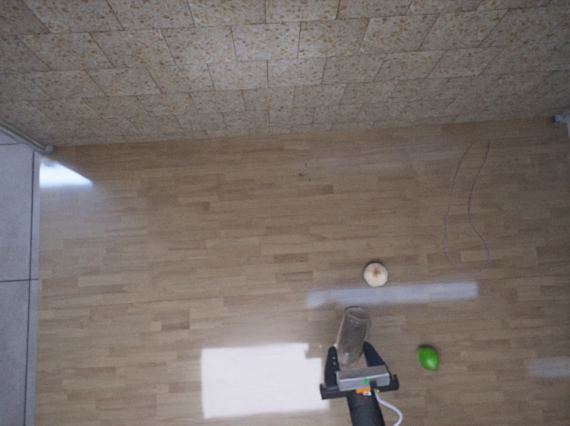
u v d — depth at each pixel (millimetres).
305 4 613
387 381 760
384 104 983
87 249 1077
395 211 1100
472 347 1051
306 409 1025
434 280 1074
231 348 1044
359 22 664
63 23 621
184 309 1057
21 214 1937
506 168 1121
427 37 719
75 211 1091
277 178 1110
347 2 615
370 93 919
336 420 1022
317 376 1036
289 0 602
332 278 1072
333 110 997
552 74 892
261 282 1069
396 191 1108
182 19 628
